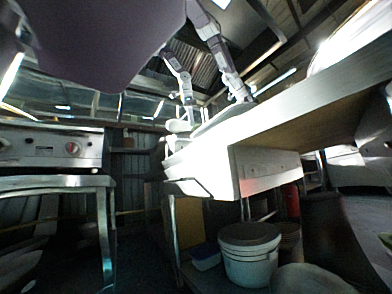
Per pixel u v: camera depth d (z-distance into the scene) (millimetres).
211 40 496
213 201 2078
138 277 613
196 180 335
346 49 155
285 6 1823
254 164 280
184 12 229
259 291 330
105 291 371
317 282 261
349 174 1575
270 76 3620
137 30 252
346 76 102
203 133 460
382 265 517
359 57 96
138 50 306
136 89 1845
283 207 1752
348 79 101
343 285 234
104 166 772
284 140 283
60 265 414
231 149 255
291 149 431
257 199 1280
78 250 615
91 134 647
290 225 613
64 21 208
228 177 241
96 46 263
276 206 1306
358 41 145
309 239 364
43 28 216
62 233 967
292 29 2200
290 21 2029
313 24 1955
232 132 248
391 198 1199
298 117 159
